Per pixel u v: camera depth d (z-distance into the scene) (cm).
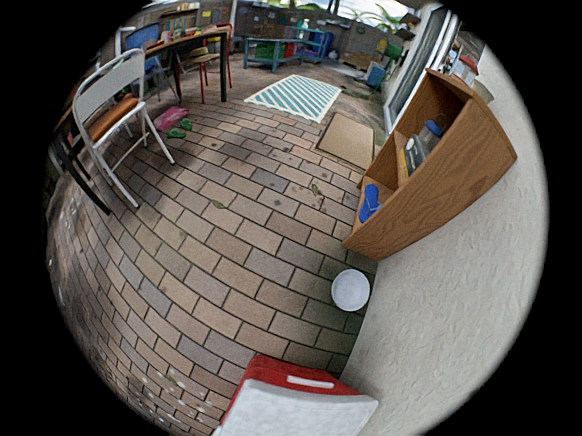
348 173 105.1
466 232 30.4
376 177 87.7
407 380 21.4
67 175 53.1
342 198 94.1
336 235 82.3
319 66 265.4
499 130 11.9
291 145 108.6
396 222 51.9
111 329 31.5
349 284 70.9
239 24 229.2
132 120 106.2
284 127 118.1
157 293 52.6
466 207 32.1
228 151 97.4
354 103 173.7
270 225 79.0
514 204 12.9
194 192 79.9
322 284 69.7
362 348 50.8
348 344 57.1
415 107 48.5
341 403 20.1
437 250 41.3
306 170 99.5
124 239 58.2
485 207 24.4
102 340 23.1
